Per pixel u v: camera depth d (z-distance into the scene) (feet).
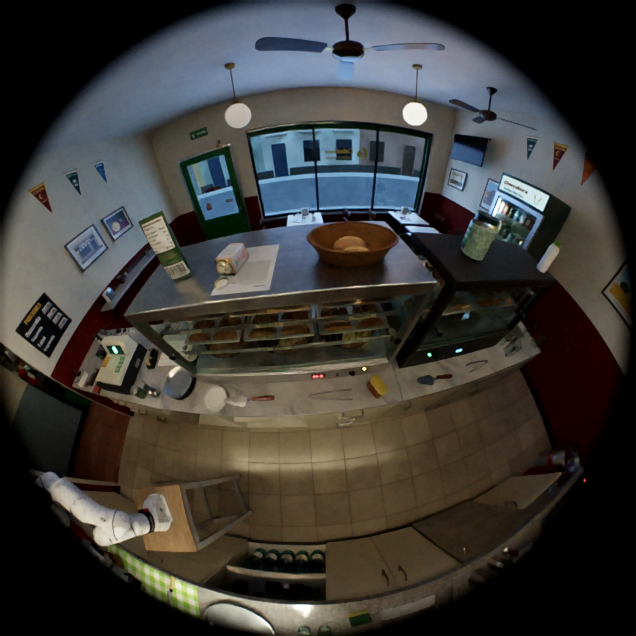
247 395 2.969
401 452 4.335
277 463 4.461
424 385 2.812
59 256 2.593
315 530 3.076
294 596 1.124
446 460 3.858
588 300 2.031
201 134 6.051
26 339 1.509
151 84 1.699
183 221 9.685
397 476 3.880
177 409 2.758
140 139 4.745
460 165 6.609
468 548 1.020
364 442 4.707
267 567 1.799
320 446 4.753
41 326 2.039
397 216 9.530
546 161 2.173
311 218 9.432
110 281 4.910
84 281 3.697
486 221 1.363
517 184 3.000
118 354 3.099
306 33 1.390
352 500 3.602
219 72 2.491
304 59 2.582
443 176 8.200
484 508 1.906
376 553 1.884
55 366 2.379
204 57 1.574
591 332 1.928
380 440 4.681
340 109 5.886
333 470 4.247
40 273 1.976
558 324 3.311
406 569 1.174
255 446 4.801
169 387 2.923
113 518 0.719
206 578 0.998
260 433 5.079
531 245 3.326
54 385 4.708
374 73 3.286
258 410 2.790
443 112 5.195
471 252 1.689
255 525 3.156
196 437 4.895
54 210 2.042
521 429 3.620
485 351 3.020
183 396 2.828
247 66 2.559
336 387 2.985
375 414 3.831
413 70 2.514
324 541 2.832
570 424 2.133
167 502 1.728
